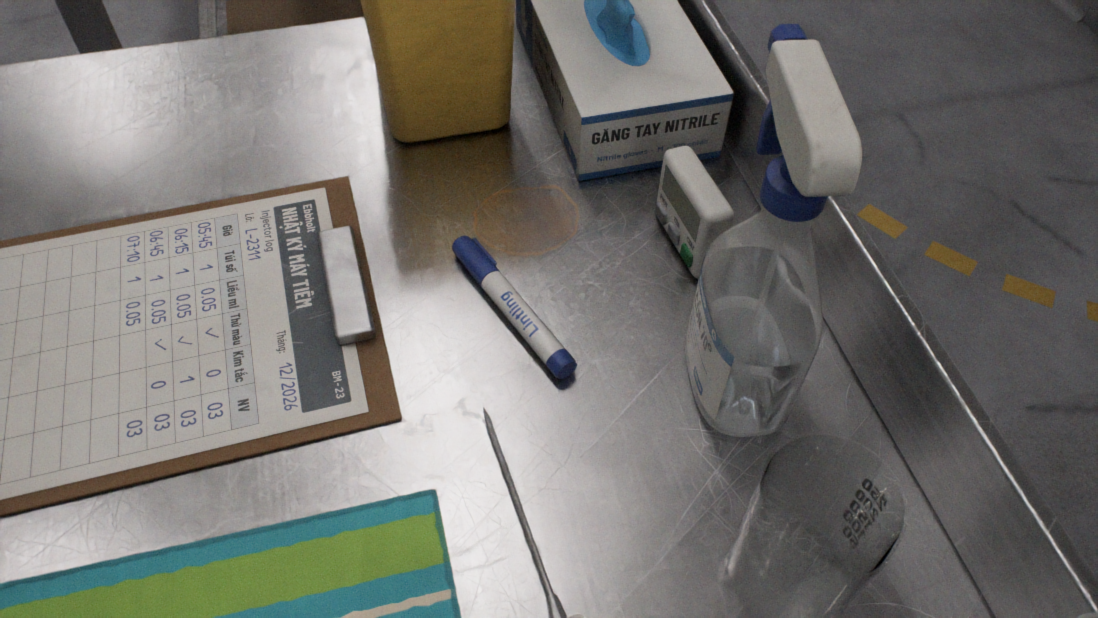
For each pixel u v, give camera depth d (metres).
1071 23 2.369
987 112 2.127
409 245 0.643
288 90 0.754
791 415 0.557
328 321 0.594
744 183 0.689
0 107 0.735
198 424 0.542
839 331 0.586
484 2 0.621
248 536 0.500
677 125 0.668
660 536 0.504
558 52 0.686
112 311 0.597
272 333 0.587
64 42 2.253
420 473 0.527
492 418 0.552
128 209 0.662
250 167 0.693
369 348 0.581
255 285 0.613
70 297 0.604
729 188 0.686
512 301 0.591
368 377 0.567
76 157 0.698
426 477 0.526
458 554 0.496
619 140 0.665
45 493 0.513
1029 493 0.437
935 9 2.402
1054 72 2.231
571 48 0.689
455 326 0.597
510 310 0.589
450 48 0.645
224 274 0.619
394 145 0.712
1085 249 1.848
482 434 0.545
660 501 0.518
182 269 0.621
